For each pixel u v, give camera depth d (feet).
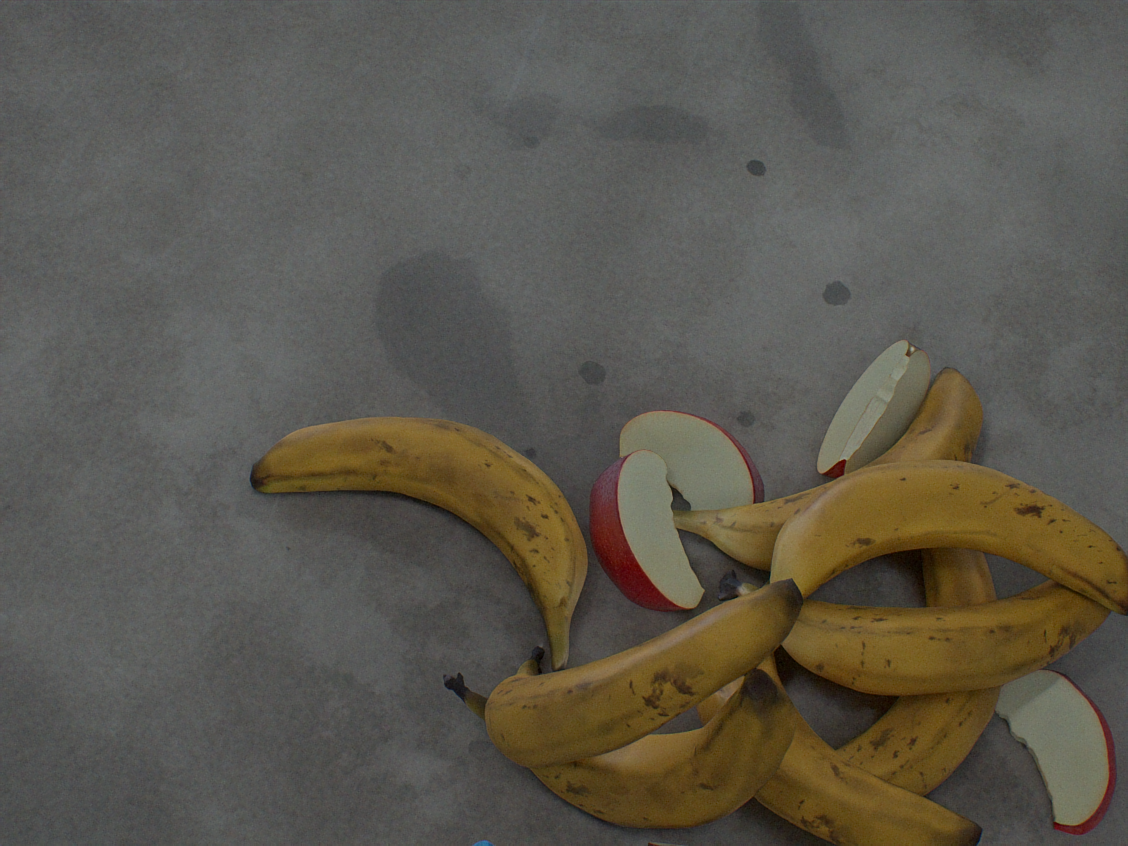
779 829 2.943
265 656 2.998
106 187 3.360
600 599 3.090
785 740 2.624
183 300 3.271
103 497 3.095
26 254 3.285
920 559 3.170
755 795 2.852
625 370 3.283
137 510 3.090
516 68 3.550
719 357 3.310
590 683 2.634
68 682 2.951
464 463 3.053
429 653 3.024
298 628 3.024
